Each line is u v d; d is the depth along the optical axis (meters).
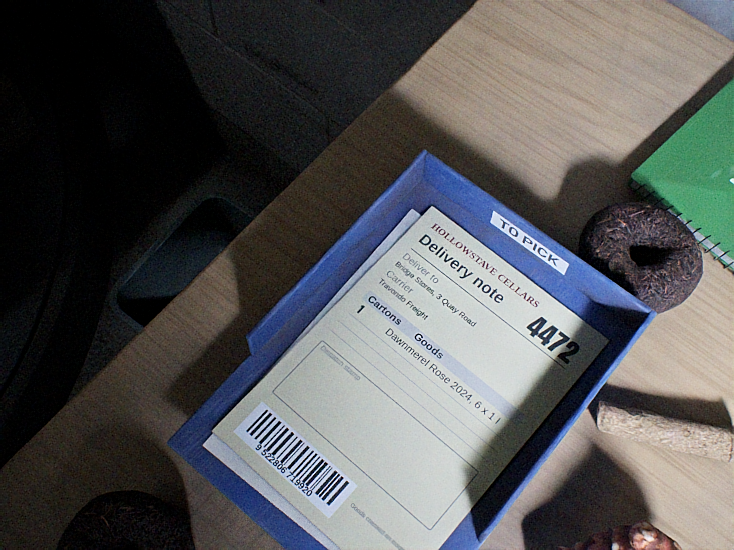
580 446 0.600
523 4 0.753
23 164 1.658
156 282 1.327
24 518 0.573
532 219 0.670
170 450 0.593
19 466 0.587
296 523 0.546
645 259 0.637
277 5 1.236
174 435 0.567
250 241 0.657
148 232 1.691
